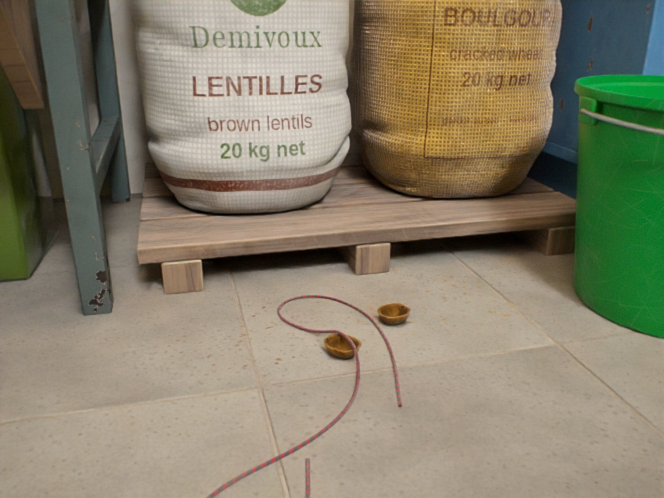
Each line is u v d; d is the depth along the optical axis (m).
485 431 0.468
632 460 0.438
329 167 0.760
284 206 0.755
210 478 0.418
